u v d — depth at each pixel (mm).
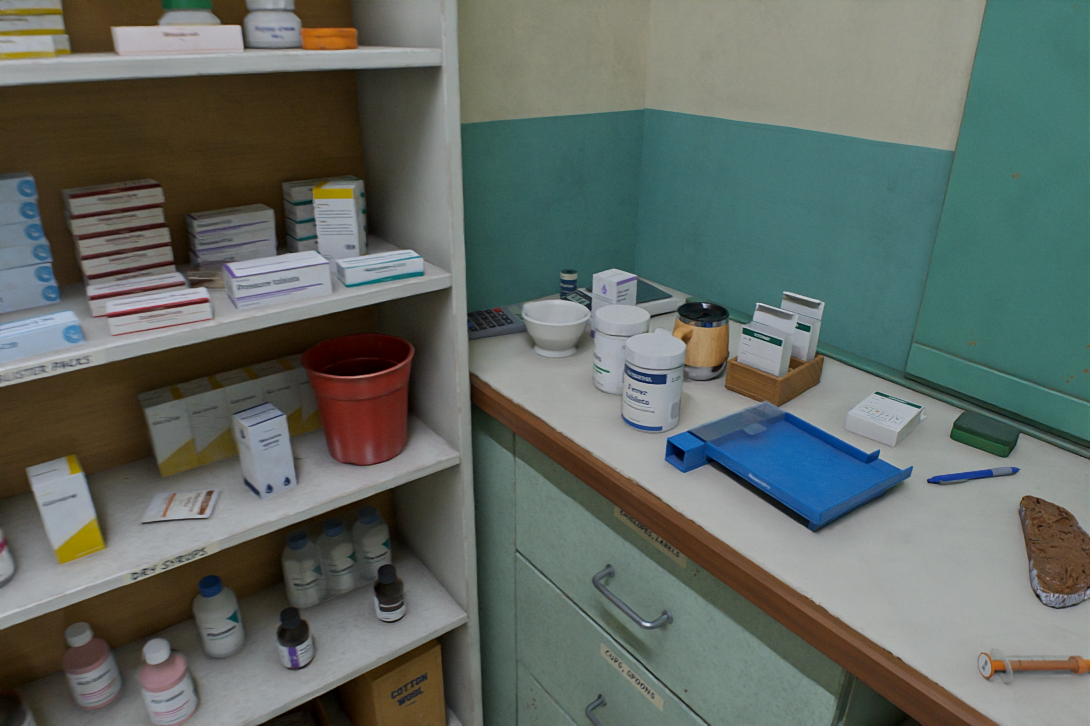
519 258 1425
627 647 1018
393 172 1084
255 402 1111
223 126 1019
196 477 1062
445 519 1246
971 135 965
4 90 854
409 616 1263
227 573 1264
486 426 1200
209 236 983
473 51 1217
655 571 923
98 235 901
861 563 752
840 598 705
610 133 1454
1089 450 938
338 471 1082
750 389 1083
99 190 891
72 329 772
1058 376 950
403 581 1343
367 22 1036
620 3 1361
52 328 758
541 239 1441
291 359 1165
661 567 911
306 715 1379
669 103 1429
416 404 1225
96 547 904
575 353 1235
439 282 1005
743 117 1298
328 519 1291
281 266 899
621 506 895
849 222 1182
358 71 1098
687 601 885
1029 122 905
